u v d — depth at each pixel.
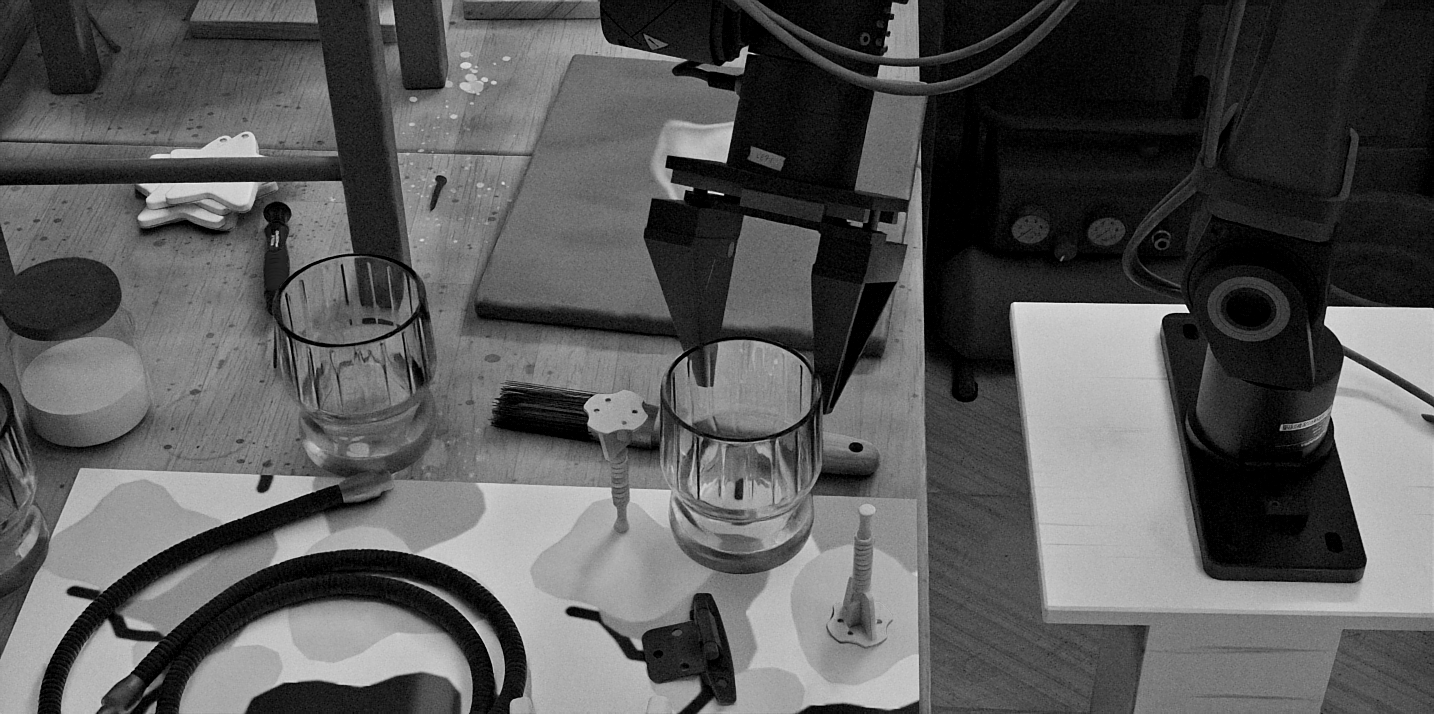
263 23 1.421
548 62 1.403
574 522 1.071
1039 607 2.250
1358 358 1.100
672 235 0.986
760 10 0.935
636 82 1.357
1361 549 1.000
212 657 1.007
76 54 1.362
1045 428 1.082
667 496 1.084
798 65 0.964
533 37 1.426
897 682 0.988
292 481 1.097
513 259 1.219
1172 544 1.018
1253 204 0.945
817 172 0.972
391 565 1.040
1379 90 2.633
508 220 1.248
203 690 0.991
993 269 2.445
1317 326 1.017
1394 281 2.518
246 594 1.027
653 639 1.008
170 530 1.072
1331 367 1.015
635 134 1.313
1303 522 1.010
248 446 1.123
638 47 1.007
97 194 1.298
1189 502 1.040
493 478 1.102
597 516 1.074
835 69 0.901
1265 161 0.931
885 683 0.987
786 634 1.012
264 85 1.387
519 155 1.325
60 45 1.358
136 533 1.070
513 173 1.308
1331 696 2.151
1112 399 1.098
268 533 1.069
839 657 1.000
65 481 1.105
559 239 1.233
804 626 1.015
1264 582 0.999
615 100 1.342
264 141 1.339
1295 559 0.996
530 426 1.125
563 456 1.114
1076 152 2.410
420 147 1.331
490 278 1.206
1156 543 1.019
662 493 1.086
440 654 1.006
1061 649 2.205
